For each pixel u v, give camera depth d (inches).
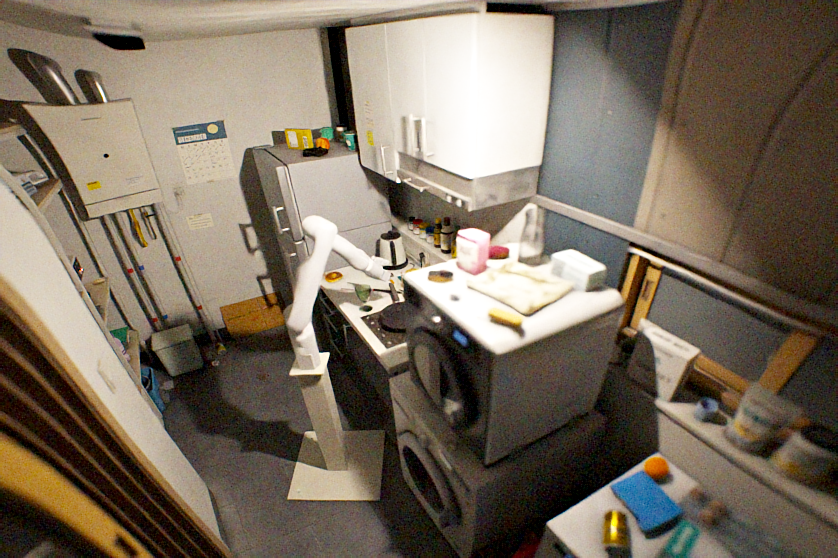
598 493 49.53
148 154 90.57
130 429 52.33
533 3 50.96
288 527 77.54
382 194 98.62
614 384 58.64
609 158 52.59
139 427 56.52
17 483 30.42
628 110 47.81
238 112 101.17
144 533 56.24
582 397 54.73
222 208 111.14
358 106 81.06
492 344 41.27
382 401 85.26
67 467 45.04
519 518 64.78
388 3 47.33
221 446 95.06
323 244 57.86
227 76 95.69
